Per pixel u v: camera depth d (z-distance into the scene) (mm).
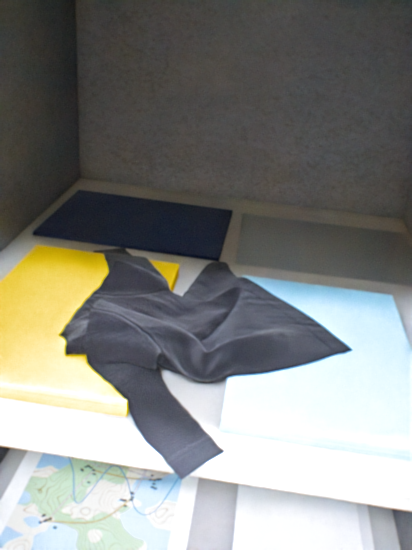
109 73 1017
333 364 606
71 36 967
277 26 947
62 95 963
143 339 569
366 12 921
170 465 479
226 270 792
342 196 1073
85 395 520
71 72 991
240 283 736
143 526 831
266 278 772
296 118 1015
